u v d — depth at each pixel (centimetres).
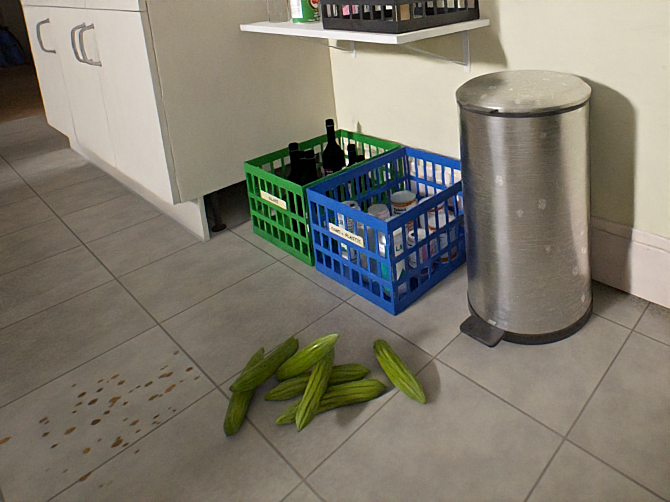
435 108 152.2
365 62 169.7
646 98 109.8
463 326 104.8
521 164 97.2
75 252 149.2
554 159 97.8
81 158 229.3
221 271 136.0
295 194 134.6
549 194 98.7
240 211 170.1
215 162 151.9
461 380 96.4
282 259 140.3
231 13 152.4
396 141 166.7
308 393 87.3
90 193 190.6
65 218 171.2
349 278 129.2
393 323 112.8
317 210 128.6
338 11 129.6
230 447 85.0
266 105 163.6
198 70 146.0
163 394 96.5
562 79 106.2
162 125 139.7
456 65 143.6
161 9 137.2
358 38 115.1
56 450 86.0
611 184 119.0
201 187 149.2
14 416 93.2
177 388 97.8
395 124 165.5
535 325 103.6
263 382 98.2
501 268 102.9
